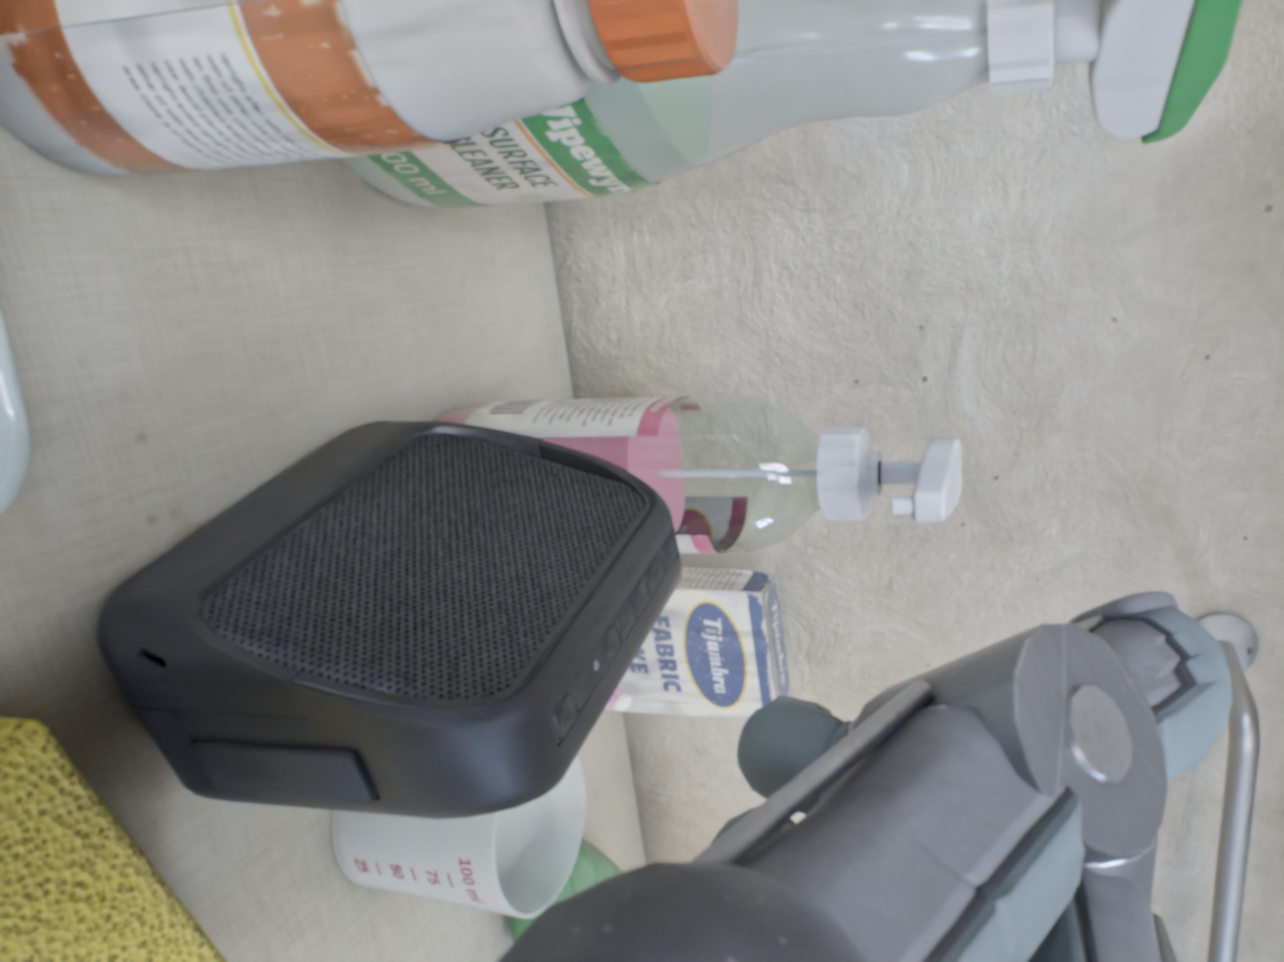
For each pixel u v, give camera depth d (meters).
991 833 0.069
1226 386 0.418
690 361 0.466
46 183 0.224
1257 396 0.417
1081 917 0.089
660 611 0.298
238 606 0.231
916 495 0.301
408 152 0.303
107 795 0.242
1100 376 0.428
